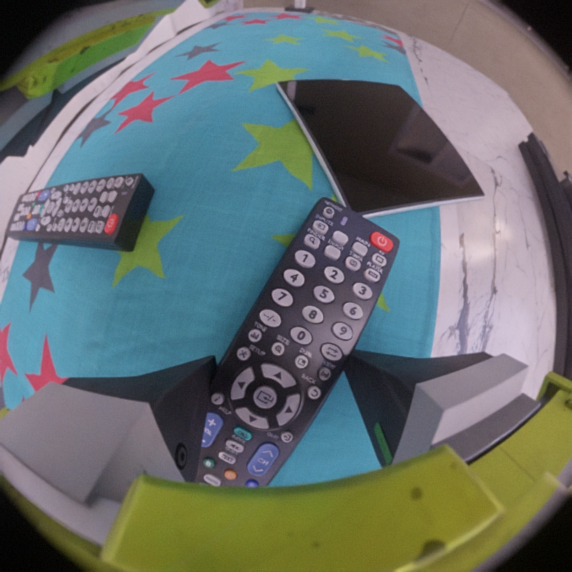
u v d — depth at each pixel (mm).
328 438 99
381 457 54
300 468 94
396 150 135
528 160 159
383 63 186
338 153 129
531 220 142
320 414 102
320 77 163
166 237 119
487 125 175
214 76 161
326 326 91
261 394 83
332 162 127
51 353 97
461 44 528
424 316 114
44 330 101
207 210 124
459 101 182
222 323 110
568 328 100
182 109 147
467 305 118
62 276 111
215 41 193
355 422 101
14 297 103
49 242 108
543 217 146
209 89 154
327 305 93
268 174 131
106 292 109
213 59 174
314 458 96
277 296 92
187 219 122
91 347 100
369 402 68
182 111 146
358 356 81
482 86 224
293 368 87
